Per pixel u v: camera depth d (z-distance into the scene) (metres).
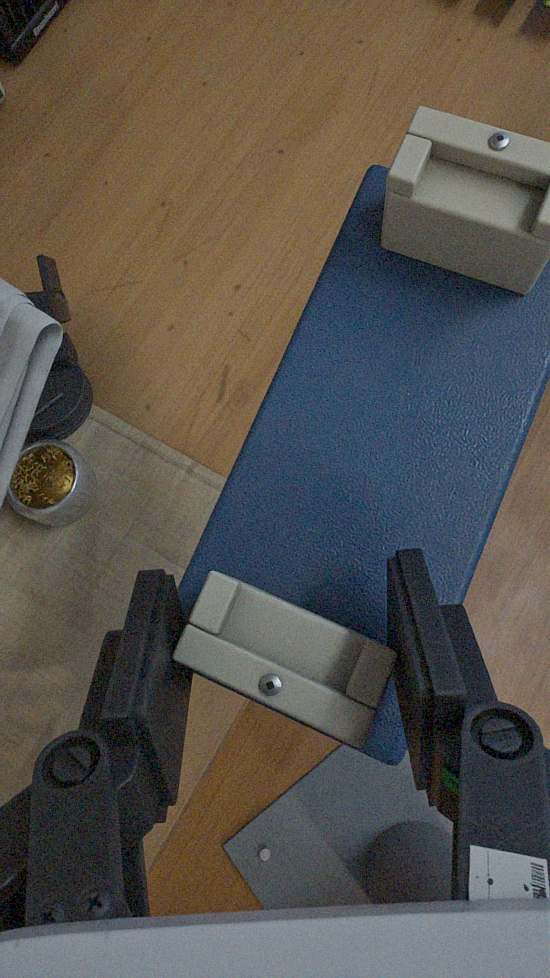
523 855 0.085
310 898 1.016
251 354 0.464
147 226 0.502
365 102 0.524
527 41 0.531
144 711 0.110
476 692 0.114
